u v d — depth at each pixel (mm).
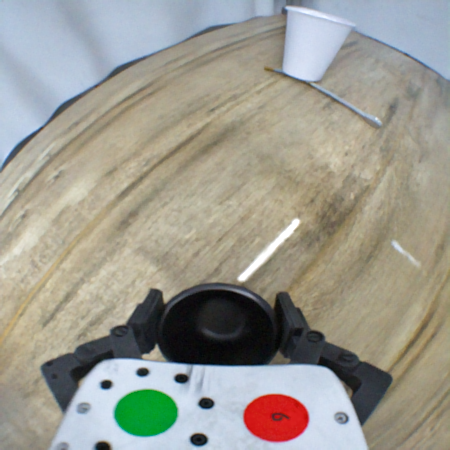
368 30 295
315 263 175
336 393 51
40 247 194
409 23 209
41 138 244
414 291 158
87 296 177
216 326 158
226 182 200
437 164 195
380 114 220
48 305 175
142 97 246
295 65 213
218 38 295
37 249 194
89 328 168
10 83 158
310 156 204
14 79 161
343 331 156
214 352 137
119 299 175
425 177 191
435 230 173
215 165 206
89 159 221
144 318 103
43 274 185
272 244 182
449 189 185
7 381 145
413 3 160
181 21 255
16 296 179
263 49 273
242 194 196
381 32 278
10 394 138
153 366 66
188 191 200
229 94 236
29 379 148
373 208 185
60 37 155
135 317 102
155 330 114
